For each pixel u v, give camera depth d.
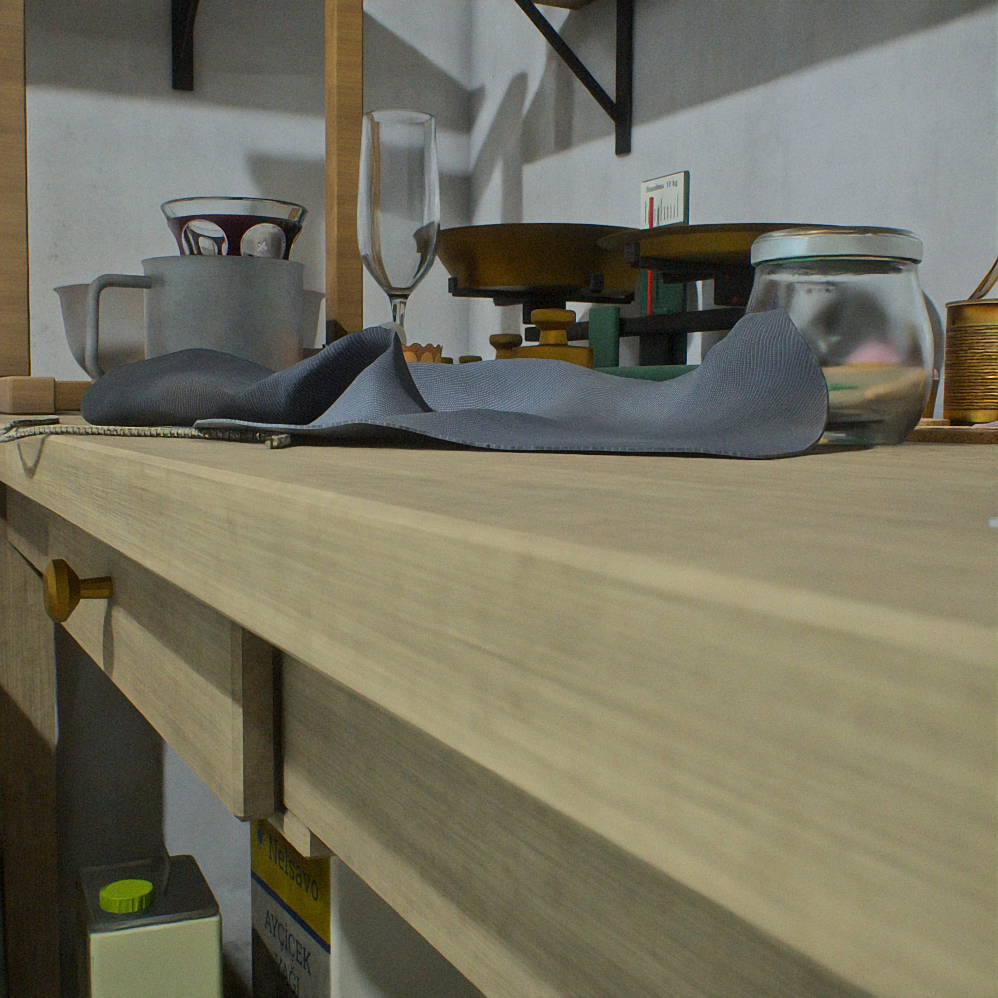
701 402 0.466
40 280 1.405
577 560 0.137
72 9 1.398
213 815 1.541
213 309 0.671
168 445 0.407
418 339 1.616
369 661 0.193
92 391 0.639
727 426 0.427
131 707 1.487
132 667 0.606
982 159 0.894
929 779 0.092
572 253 1.105
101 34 1.414
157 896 1.162
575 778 0.138
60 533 0.810
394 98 1.577
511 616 0.151
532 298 1.189
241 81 1.490
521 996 0.292
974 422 0.760
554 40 1.255
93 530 0.416
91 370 0.668
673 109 1.227
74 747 1.460
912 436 0.508
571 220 1.407
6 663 1.288
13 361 1.095
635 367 0.947
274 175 1.516
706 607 0.116
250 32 1.490
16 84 1.079
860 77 0.999
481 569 0.157
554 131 1.434
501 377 0.562
